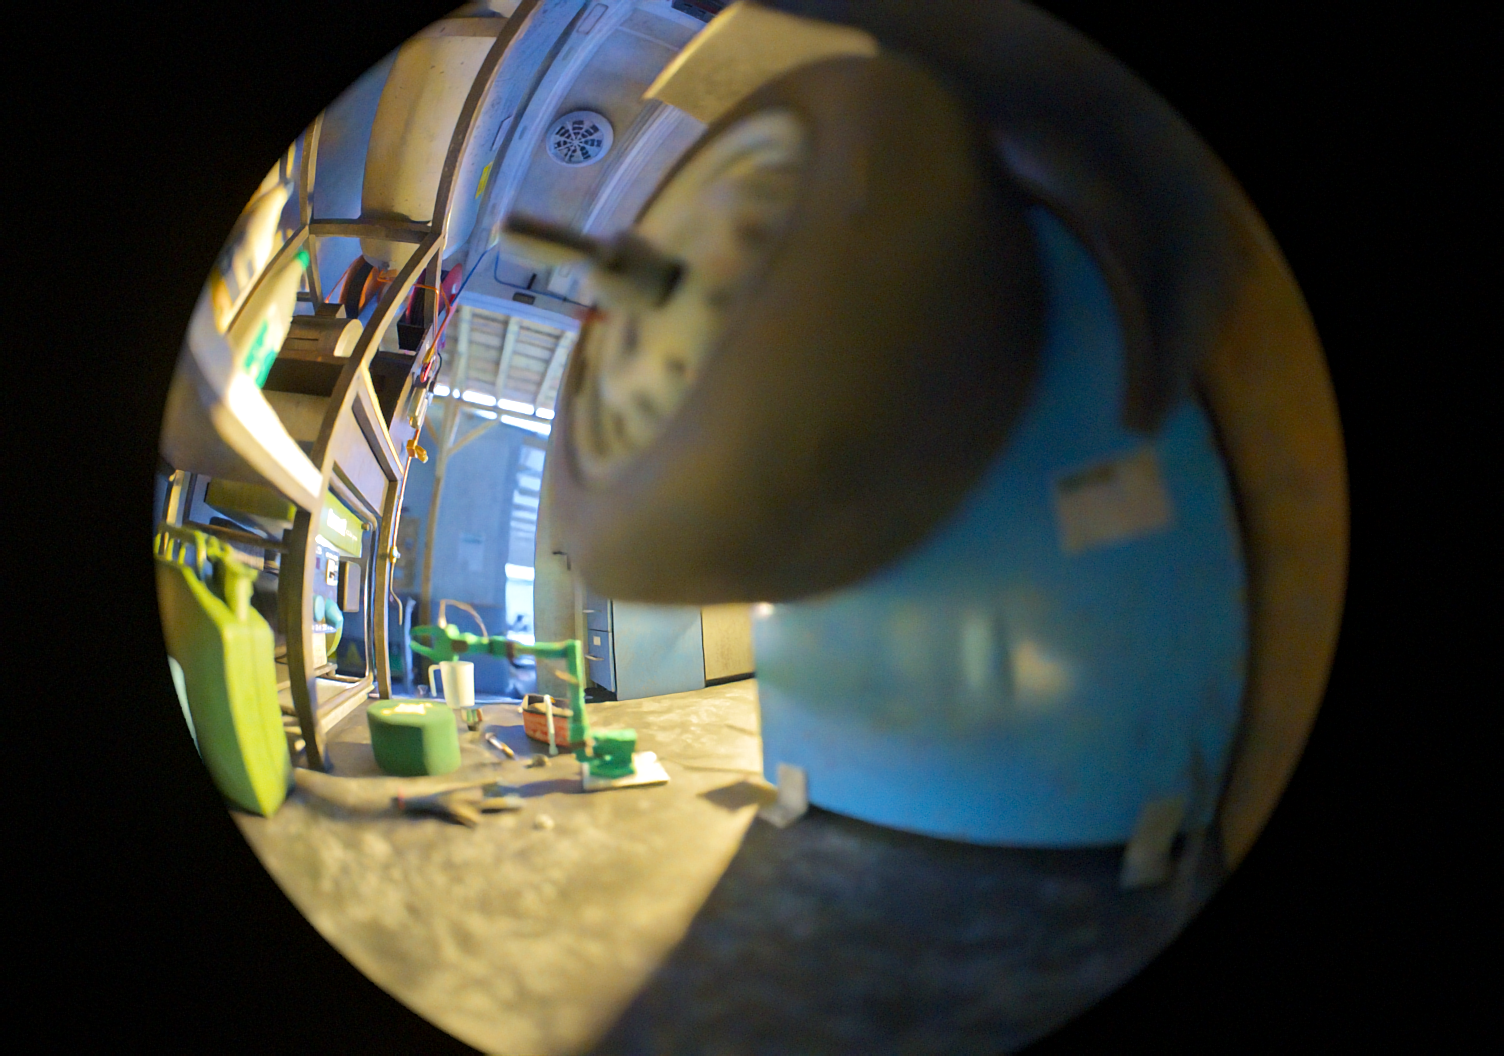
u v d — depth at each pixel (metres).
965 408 0.125
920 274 0.088
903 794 0.308
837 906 0.200
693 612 0.208
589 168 0.879
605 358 0.363
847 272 0.094
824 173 0.099
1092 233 0.155
